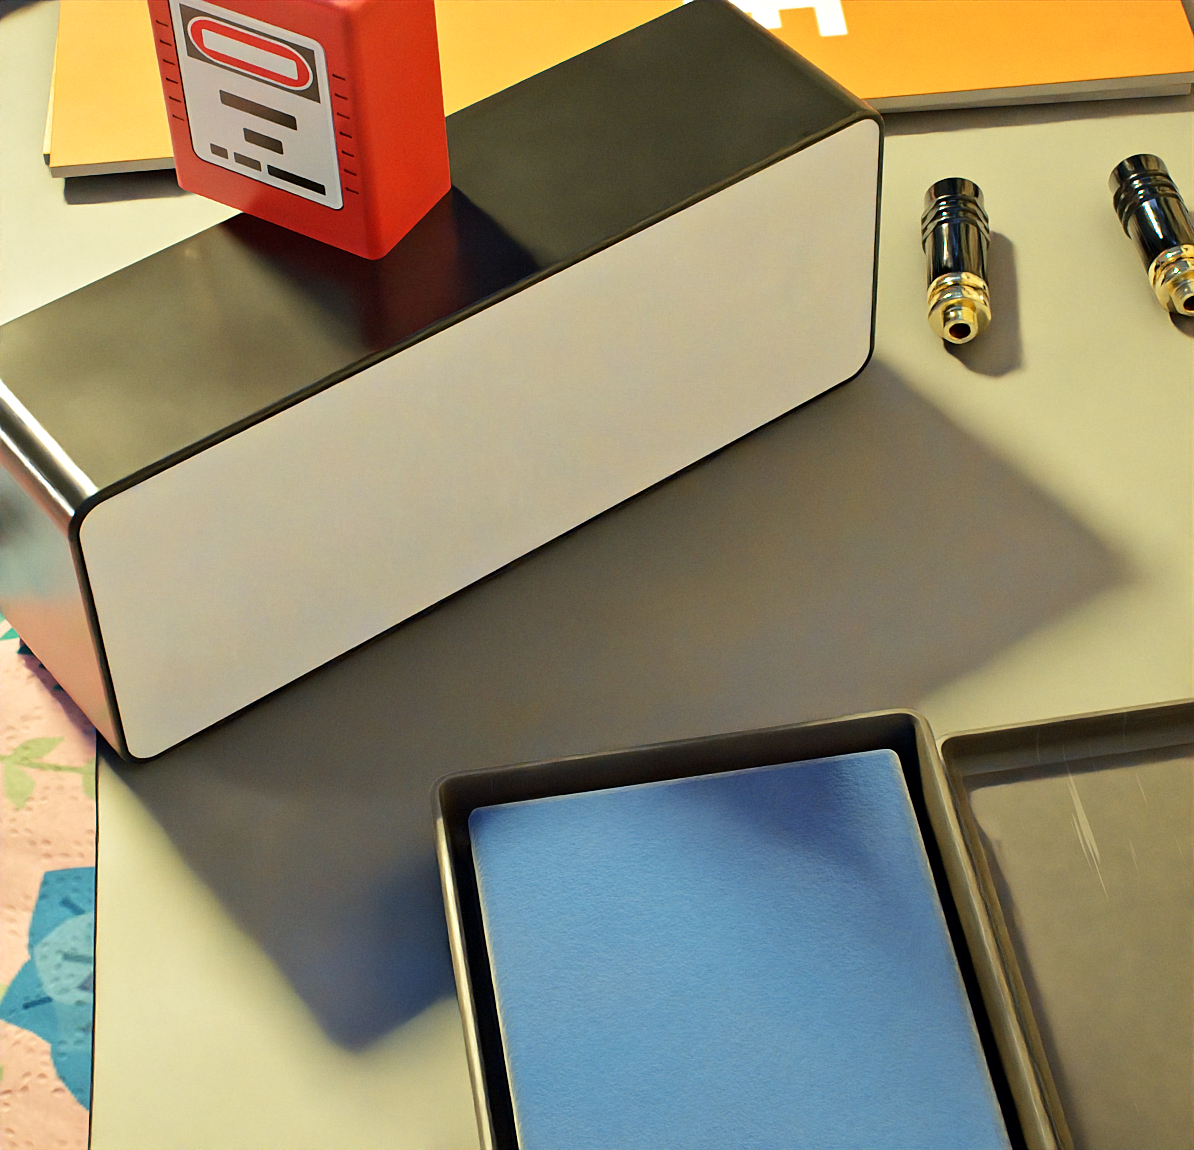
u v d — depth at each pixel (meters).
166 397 0.424
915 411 0.500
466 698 0.461
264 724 0.459
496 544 0.471
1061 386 0.503
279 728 0.459
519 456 0.462
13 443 0.421
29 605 0.449
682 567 0.478
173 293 0.439
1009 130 0.549
